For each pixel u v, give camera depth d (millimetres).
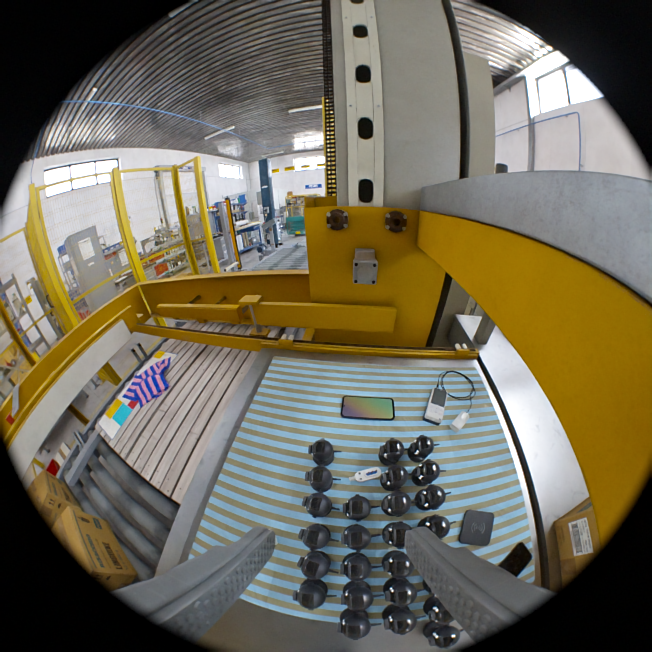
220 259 4667
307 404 560
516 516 192
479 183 195
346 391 598
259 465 393
